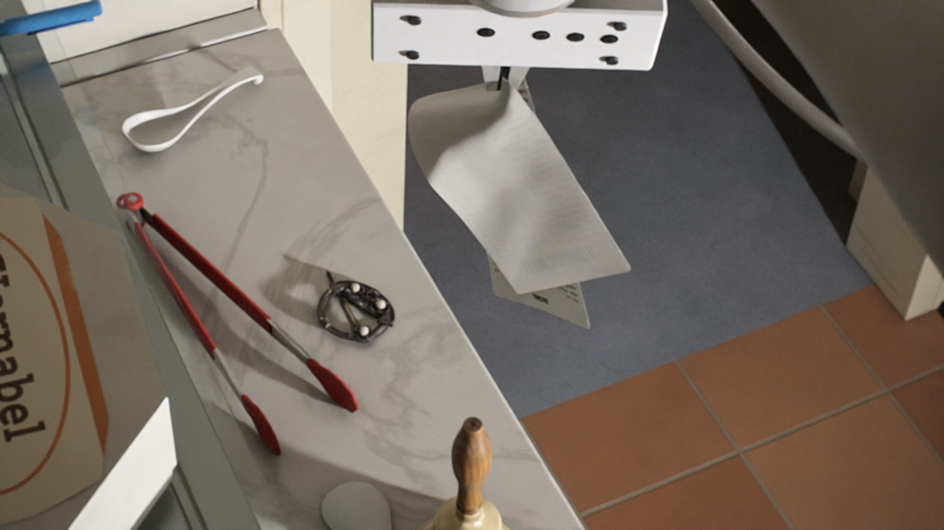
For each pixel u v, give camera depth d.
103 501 0.756
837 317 2.527
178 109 1.476
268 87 1.516
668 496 2.298
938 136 0.424
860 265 2.601
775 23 0.488
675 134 2.795
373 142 2.055
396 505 1.213
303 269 1.368
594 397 2.415
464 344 1.318
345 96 1.985
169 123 1.474
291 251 1.381
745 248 2.621
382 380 1.292
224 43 1.556
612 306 2.534
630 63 0.780
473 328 2.499
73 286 0.829
